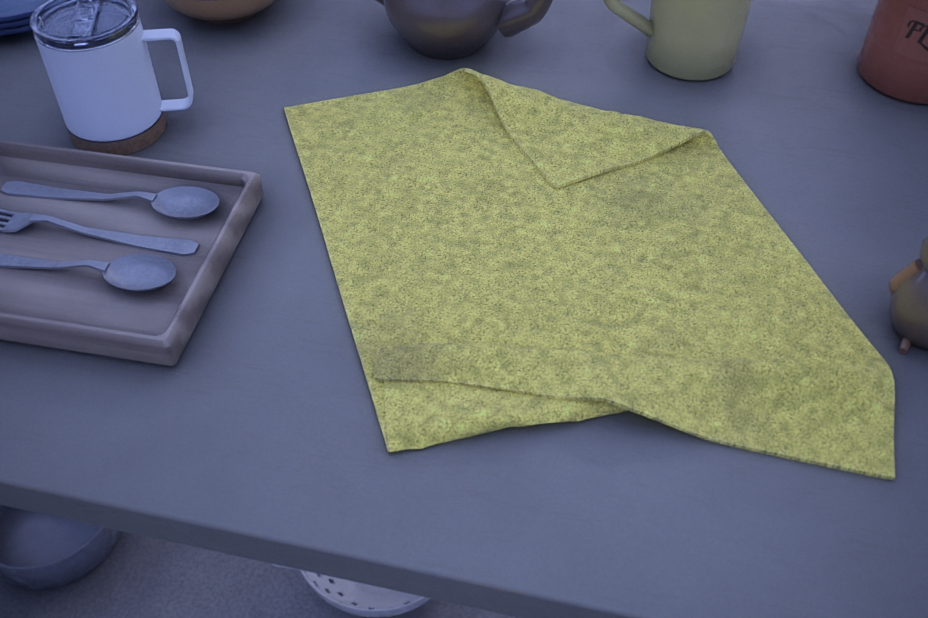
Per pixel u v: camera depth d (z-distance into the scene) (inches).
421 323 29.19
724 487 25.42
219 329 29.24
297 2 42.38
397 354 27.89
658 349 28.47
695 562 23.94
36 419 26.95
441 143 35.23
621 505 25.05
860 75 38.48
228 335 29.08
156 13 41.76
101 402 27.35
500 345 27.84
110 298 29.86
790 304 29.71
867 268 31.01
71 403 27.33
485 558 24.02
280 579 56.23
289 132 35.95
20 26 39.64
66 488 25.42
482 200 33.06
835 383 26.91
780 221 32.55
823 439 26.27
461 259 31.08
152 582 56.11
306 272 30.91
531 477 25.63
